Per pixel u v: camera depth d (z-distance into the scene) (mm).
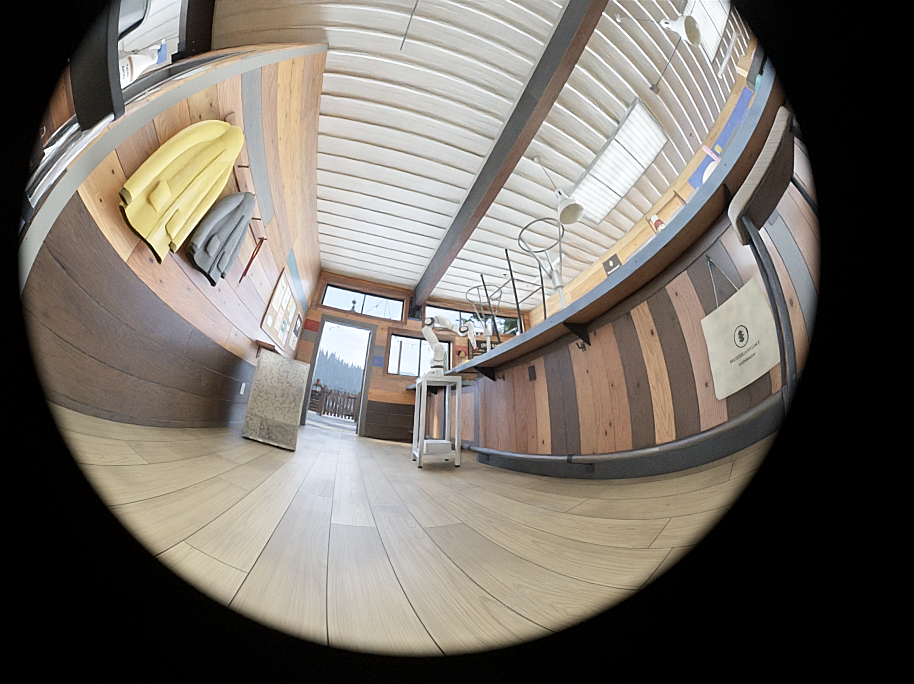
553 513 415
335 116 2287
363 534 377
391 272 4721
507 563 187
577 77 1589
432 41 1617
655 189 2383
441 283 4805
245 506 302
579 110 1884
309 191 2840
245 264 1577
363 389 3625
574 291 4365
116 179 281
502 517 496
